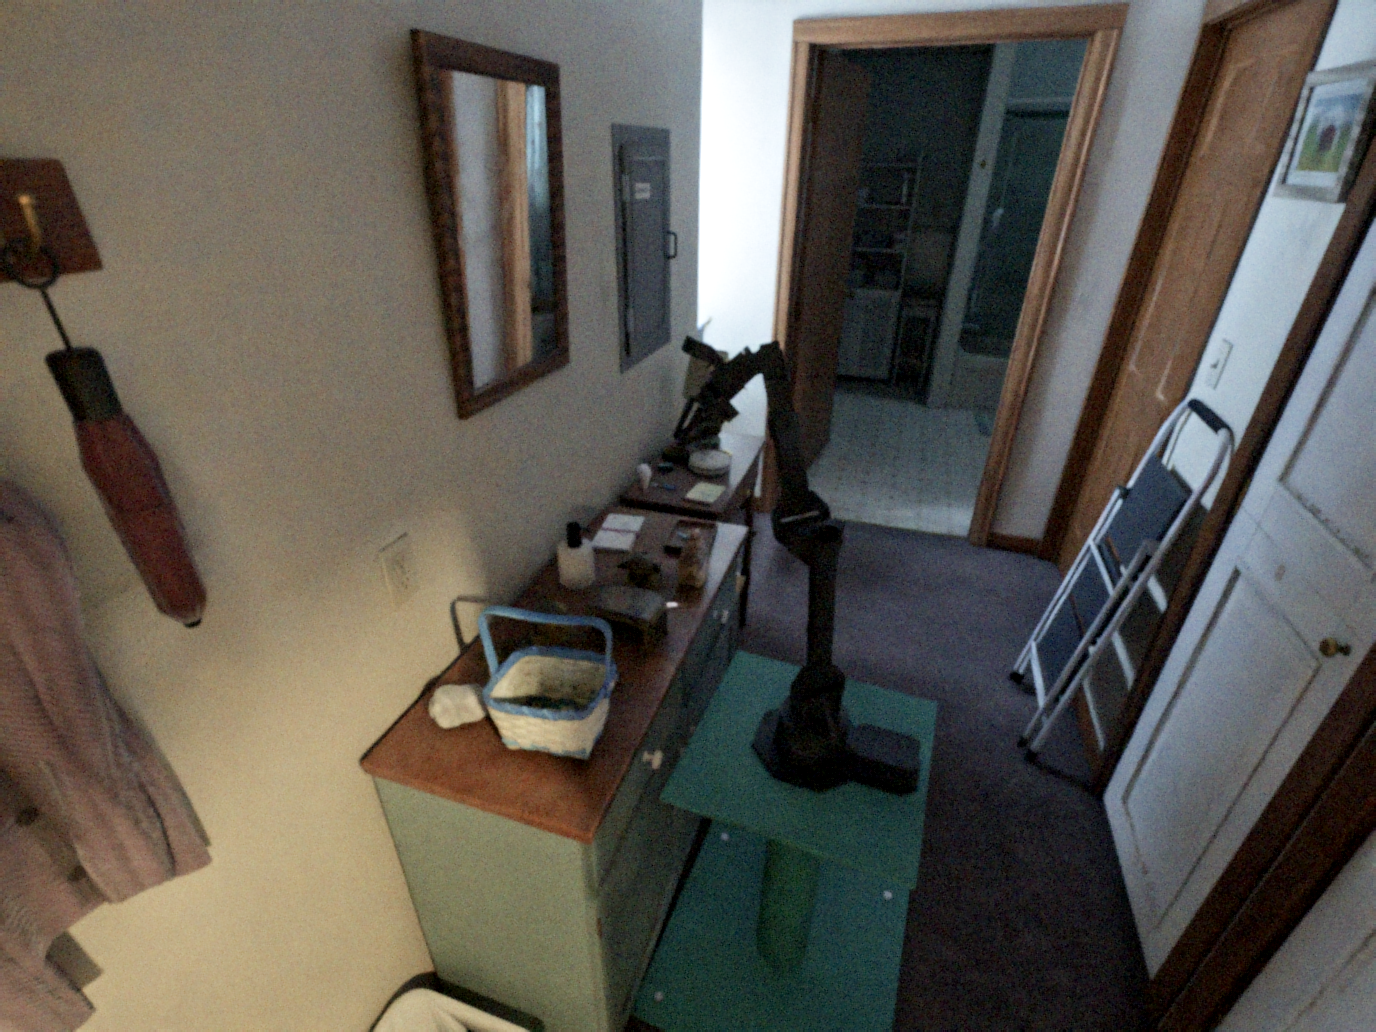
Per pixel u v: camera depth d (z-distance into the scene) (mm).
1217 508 1544
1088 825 1891
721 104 2739
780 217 2849
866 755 1172
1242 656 1383
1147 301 2479
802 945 1512
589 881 1055
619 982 1300
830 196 3165
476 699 1103
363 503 1002
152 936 791
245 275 768
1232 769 1351
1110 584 1842
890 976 1528
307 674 952
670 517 1761
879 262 5420
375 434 1003
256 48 738
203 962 864
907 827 1106
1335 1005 995
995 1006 1485
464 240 1092
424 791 1021
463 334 1129
